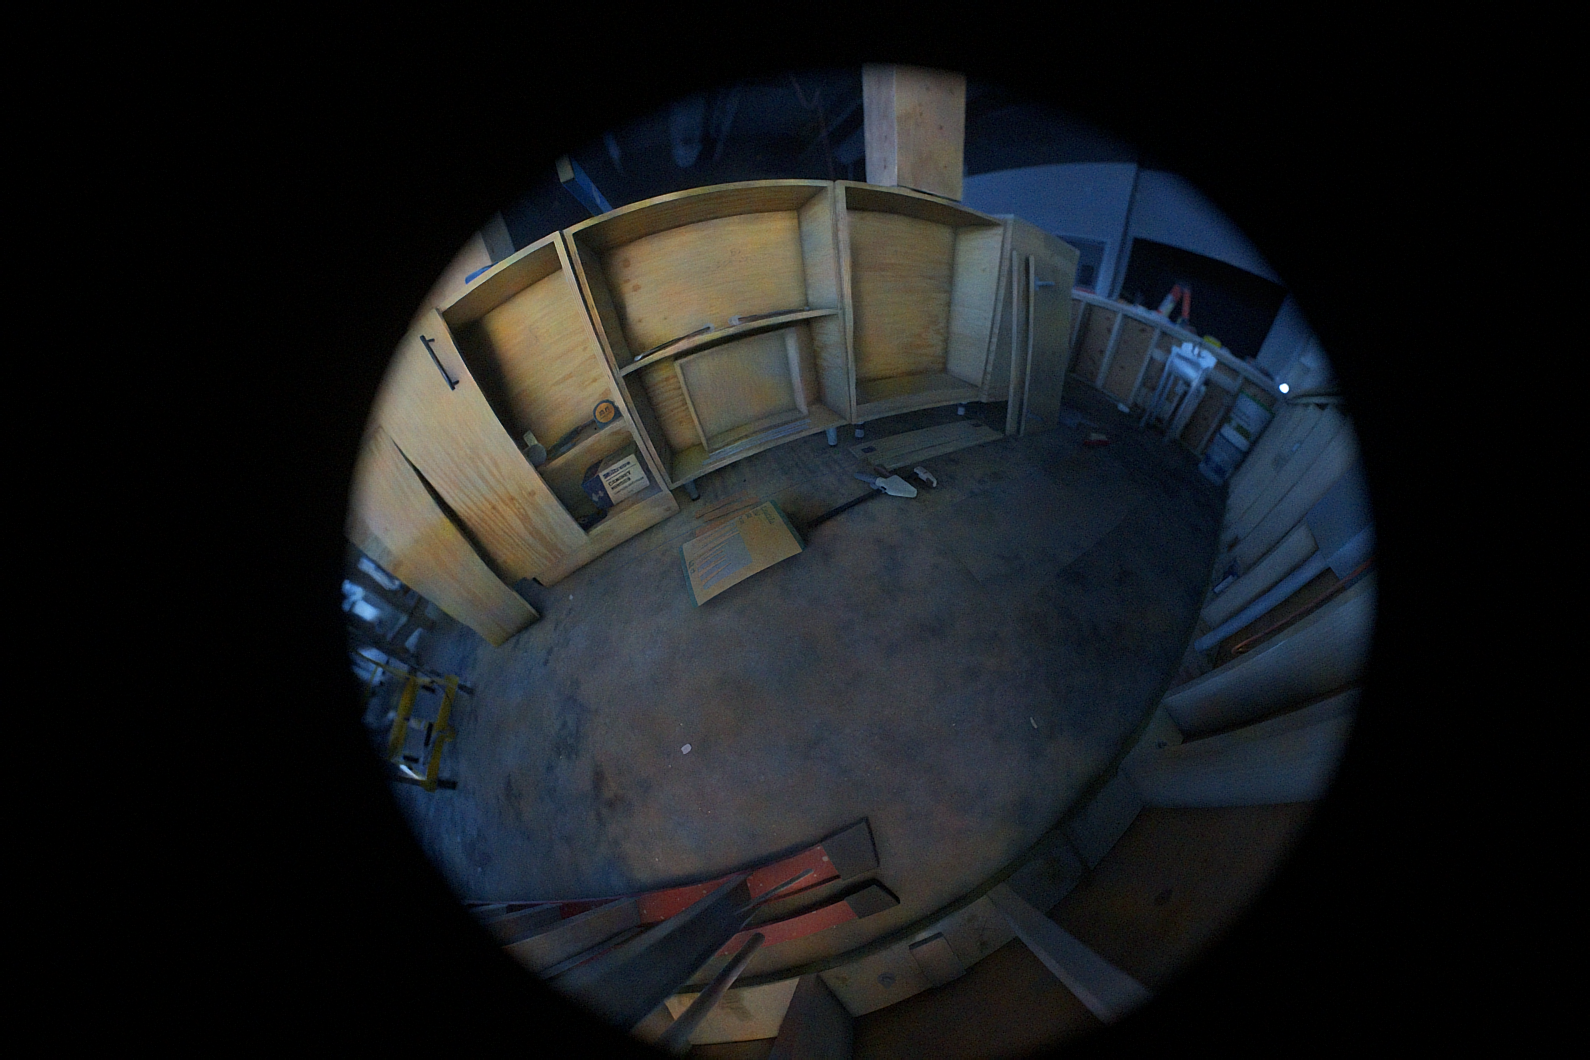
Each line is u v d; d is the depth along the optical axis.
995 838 0.377
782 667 0.608
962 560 0.758
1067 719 0.498
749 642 0.643
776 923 0.269
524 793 0.335
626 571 0.785
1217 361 0.814
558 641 0.630
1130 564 0.731
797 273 0.666
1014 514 0.860
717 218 0.396
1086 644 0.594
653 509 0.857
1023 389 1.207
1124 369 1.637
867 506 0.890
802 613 0.685
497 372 0.324
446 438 0.222
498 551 0.508
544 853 0.256
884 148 0.332
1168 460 1.231
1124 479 1.025
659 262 0.430
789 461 1.064
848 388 0.898
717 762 0.483
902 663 0.607
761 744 0.510
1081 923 0.170
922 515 0.860
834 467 1.021
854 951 0.246
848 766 0.486
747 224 0.454
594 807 0.374
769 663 0.614
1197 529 0.837
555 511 0.595
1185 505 0.942
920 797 0.444
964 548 0.782
